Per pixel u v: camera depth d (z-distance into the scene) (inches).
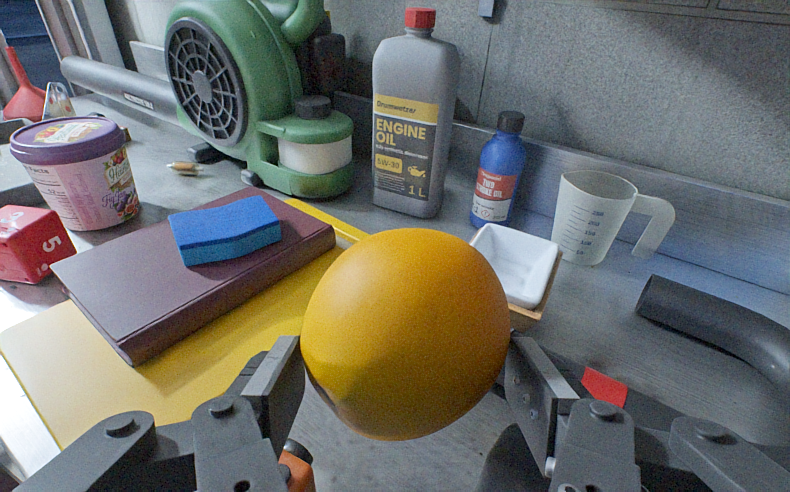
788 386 13.11
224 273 15.45
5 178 23.81
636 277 18.95
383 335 3.94
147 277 15.08
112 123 19.88
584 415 3.39
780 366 13.51
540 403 3.99
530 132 22.36
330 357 4.12
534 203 23.27
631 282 18.63
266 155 23.35
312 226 18.37
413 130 19.80
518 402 4.69
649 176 19.29
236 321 15.12
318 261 18.27
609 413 3.32
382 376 3.93
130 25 39.44
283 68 21.23
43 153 17.30
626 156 20.22
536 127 22.05
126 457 2.95
